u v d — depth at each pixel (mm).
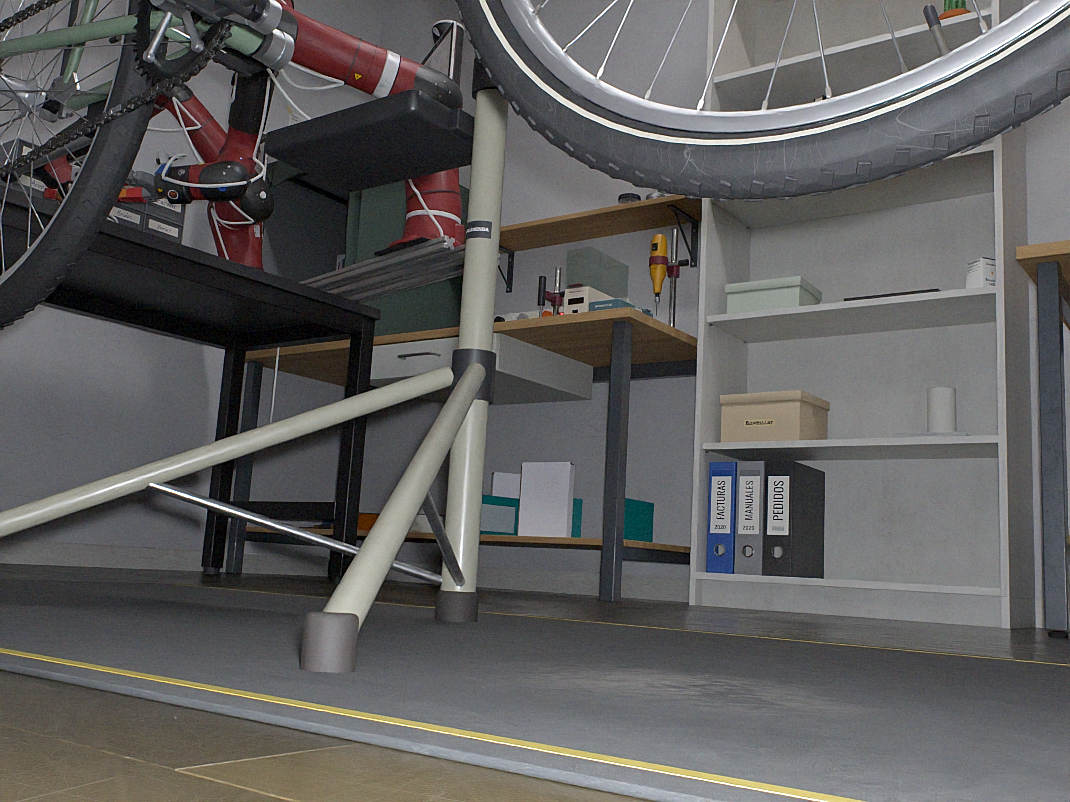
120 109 1040
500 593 2808
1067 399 2590
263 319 3045
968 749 426
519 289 3687
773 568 2662
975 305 2564
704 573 2748
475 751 355
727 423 2846
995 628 2248
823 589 2595
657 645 966
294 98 3950
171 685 481
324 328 3018
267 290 2656
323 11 4097
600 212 3280
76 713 410
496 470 3609
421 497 811
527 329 2887
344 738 386
